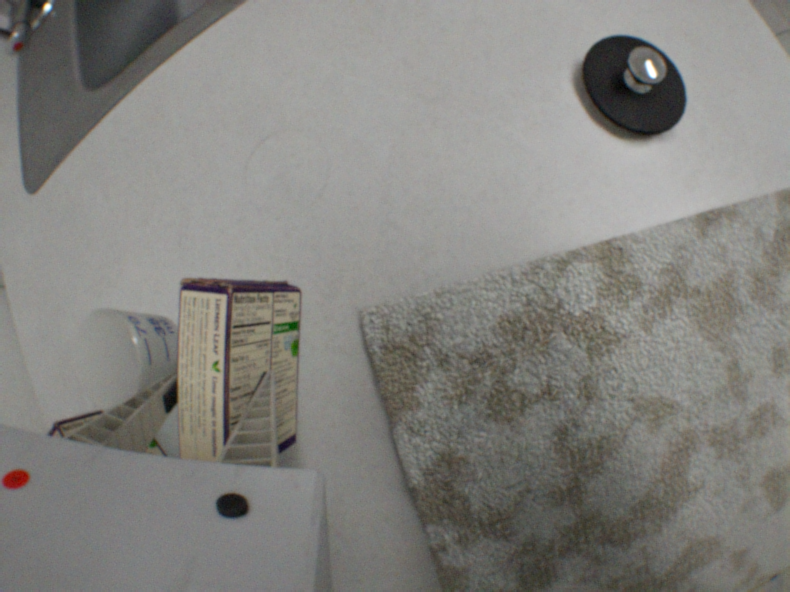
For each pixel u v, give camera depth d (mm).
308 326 244
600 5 209
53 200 287
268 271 248
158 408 165
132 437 139
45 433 291
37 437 84
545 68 217
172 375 187
